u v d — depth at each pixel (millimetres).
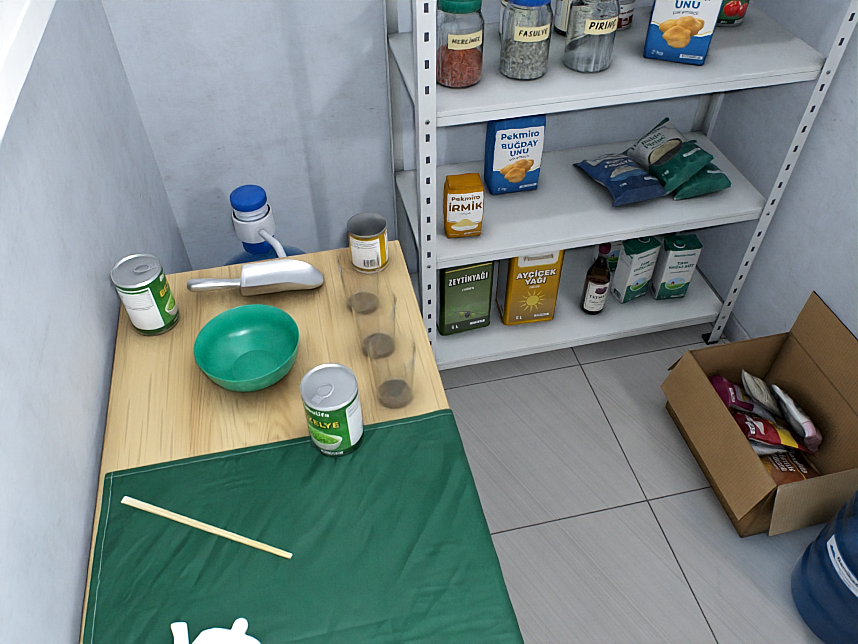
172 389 1008
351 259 1181
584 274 2088
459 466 906
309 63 1596
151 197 1572
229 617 778
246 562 823
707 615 1507
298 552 831
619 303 2000
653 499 1707
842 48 1409
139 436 951
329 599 791
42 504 767
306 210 1884
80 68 1187
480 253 1601
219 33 1505
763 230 1751
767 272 1855
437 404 983
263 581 806
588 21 1343
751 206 1707
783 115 1694
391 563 819
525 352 1900
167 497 884
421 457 921
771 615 1505
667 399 1919
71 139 1077
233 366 1031
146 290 1020
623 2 1524
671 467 1768
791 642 1465
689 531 1645
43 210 914
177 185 1744
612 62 1452
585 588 1552
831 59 1423
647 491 1721
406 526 852
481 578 803
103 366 1050
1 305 749
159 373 1030
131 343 1073
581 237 1635
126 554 831
